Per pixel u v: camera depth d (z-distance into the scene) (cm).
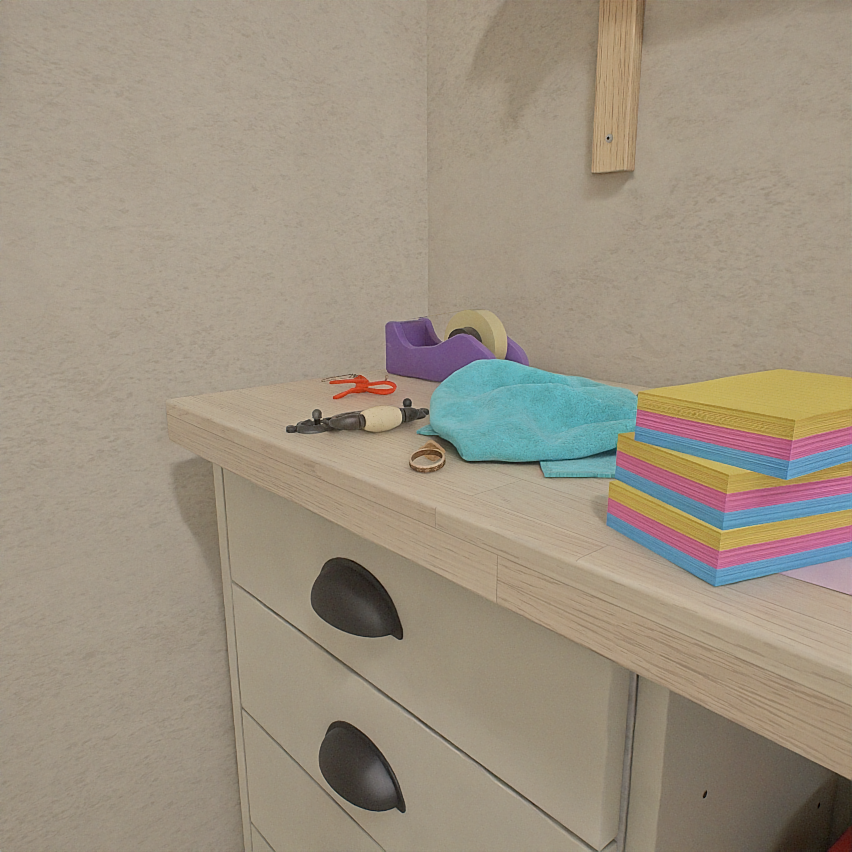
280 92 74.2
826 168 55.0
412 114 85.6
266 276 77.0
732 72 59.1
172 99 67.3
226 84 70.4
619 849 39.3
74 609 70.1
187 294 71.7
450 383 51.7
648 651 28.3
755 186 59.2
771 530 28.1
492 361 53.4
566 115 72.0
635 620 28.5
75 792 73.6
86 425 67.6
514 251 80.1
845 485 29.0
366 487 41.6
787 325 59.1
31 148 60.5
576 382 54.5
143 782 78.5
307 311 81.1
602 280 72.0
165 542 75.0
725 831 43.7
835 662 22.9
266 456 50.6
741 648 25.2
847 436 27.6
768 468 26.4
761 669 24.8
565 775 38.7
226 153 71.6
